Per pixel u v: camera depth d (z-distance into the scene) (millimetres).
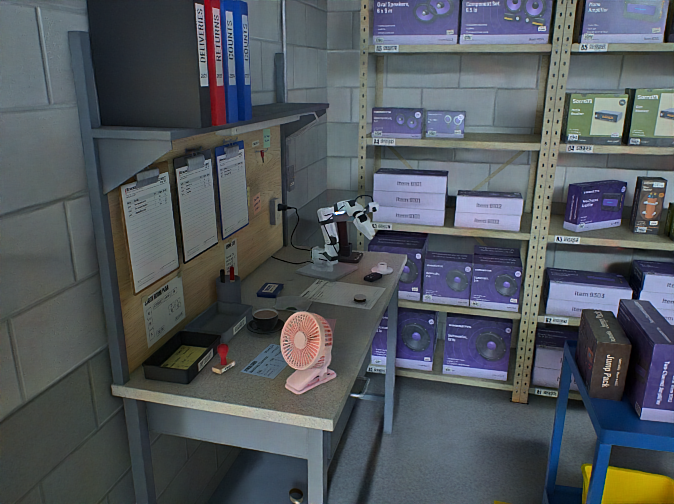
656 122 2480
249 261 2225
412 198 2853
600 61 2860
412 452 2604
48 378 1251
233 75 1382
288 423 1334
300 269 2262
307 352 1377
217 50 1291
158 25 1204
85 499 1411
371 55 3135
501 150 3108
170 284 1651
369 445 2651
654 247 2604
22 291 1158
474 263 2864
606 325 1664
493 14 2519
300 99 2802
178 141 1631
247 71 1462
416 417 2870
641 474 1888
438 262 2915
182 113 1250
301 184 2929
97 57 1262
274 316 1717
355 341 1683
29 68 1129
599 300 2771
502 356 2992
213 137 1842
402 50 2631
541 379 2968
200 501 2058
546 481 2065
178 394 1400
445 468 2499
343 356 1593
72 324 1313
